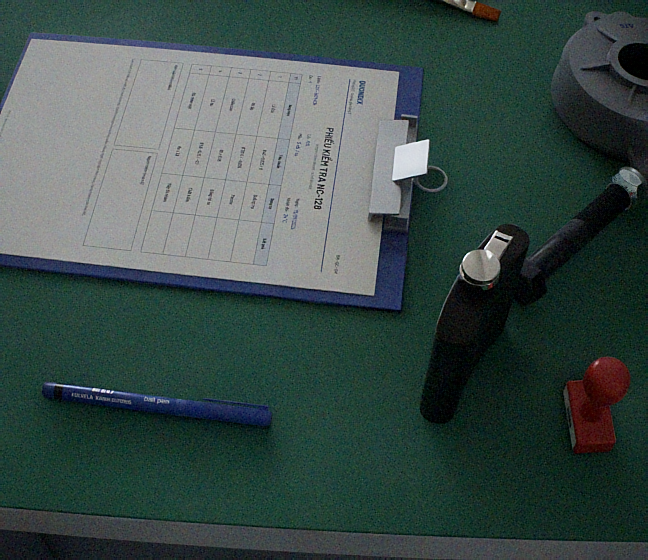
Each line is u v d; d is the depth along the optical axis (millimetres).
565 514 642
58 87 819
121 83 823
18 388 678
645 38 806
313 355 699
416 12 882
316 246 742
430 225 760
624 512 643
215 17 872
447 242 752
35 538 875
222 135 795
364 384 688
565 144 807
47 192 761
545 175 789
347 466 656
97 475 647
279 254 737
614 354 705
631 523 639
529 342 709
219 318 712
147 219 750
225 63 837
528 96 833
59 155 781
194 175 773
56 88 818
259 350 699
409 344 705
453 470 656
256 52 846
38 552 886
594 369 623
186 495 642
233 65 836
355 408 678
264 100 816
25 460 650
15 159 778
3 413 667
